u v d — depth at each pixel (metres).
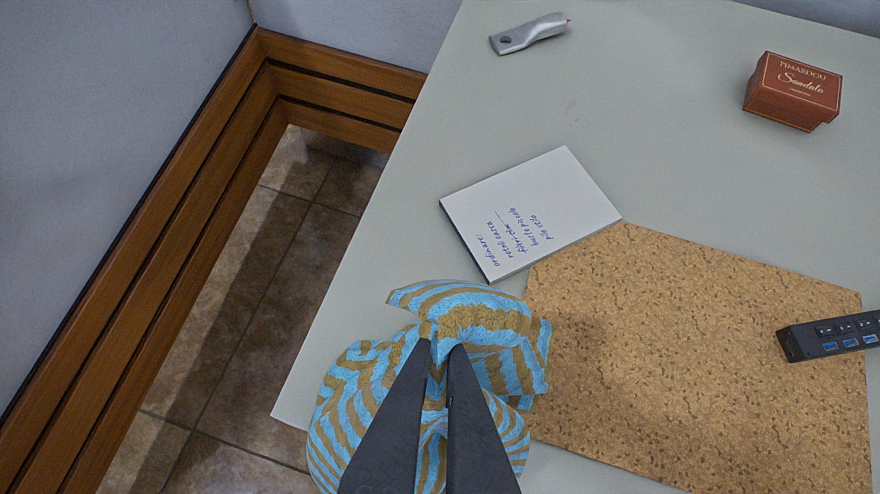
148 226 0.858
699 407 0.414
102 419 0.875
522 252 0.460
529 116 0.550
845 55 0.617
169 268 0.949
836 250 0.491
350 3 0.910
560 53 0.595
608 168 0.523
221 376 1.151
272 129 1.213
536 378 0.349
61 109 0.654
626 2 0.642
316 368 0.418
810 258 0.486
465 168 0.515
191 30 0.861
